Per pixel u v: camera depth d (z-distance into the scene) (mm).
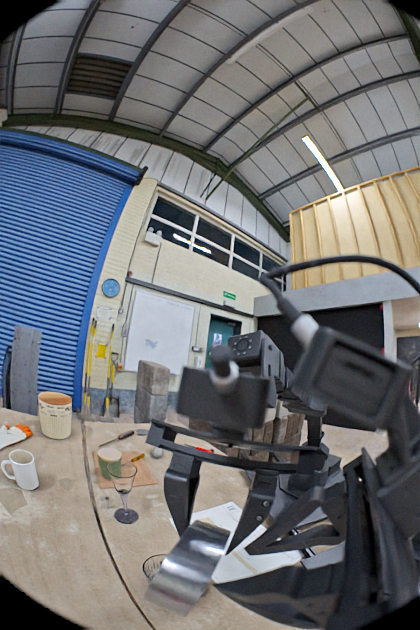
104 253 2692
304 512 77
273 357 212
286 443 1302
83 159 2257
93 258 2596
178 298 3627
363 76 1332
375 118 2095
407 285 2264
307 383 64
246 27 884
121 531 218
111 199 2790
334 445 2065
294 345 4016
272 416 1191
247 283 4905
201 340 3856
